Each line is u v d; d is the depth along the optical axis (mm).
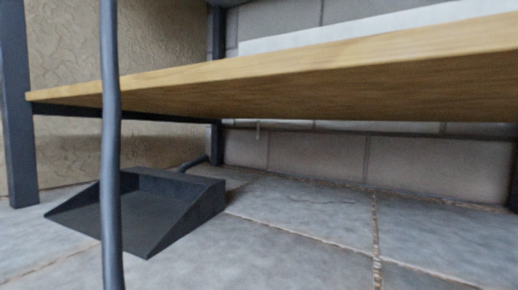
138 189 592
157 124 873
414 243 367
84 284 246
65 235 350
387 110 354
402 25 165
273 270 283
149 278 259
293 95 239
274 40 217
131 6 742
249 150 991
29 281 247
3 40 405
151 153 860
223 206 476
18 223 384
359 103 283
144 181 584
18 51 423
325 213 487
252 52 230
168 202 508
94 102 418
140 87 233
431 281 275
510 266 312
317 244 352
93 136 674
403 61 114
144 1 781
